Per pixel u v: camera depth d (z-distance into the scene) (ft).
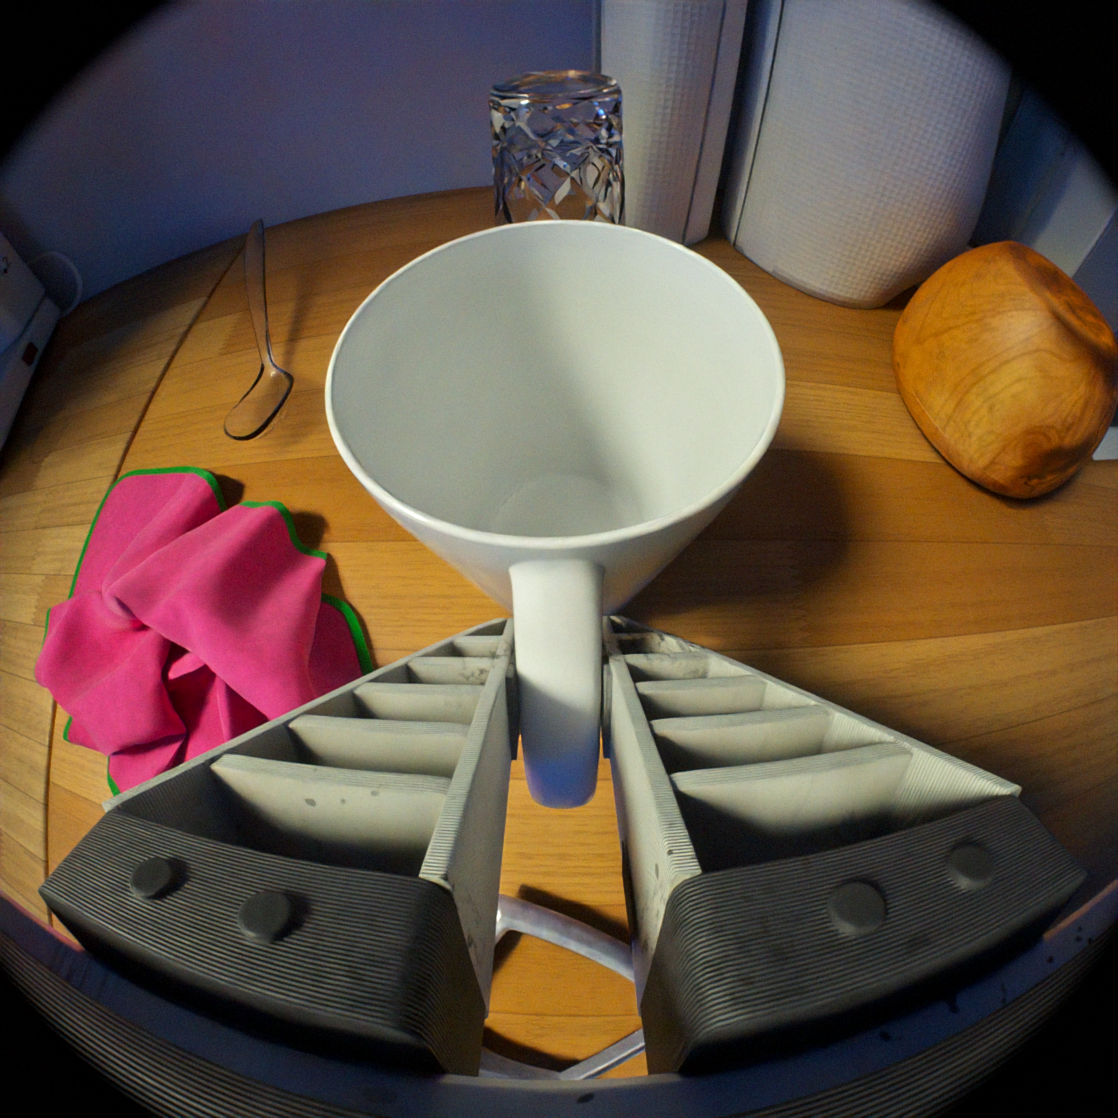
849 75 0.372
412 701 0.209
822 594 0.537
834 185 0.544
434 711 0.210
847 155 0.487
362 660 0.527
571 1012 0.375
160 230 0.901
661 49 0.430
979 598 0.518
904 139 0.413
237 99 0.629
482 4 0.530
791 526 0.573
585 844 0.450
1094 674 0.449
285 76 0.612
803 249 0.679
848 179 0.521
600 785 0.473
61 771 0.475
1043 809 0.392
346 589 0.570
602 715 0.251
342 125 0.762
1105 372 0.318
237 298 0.847
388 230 0.890
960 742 0.450
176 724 0.470
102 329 0.903
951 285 0.458
